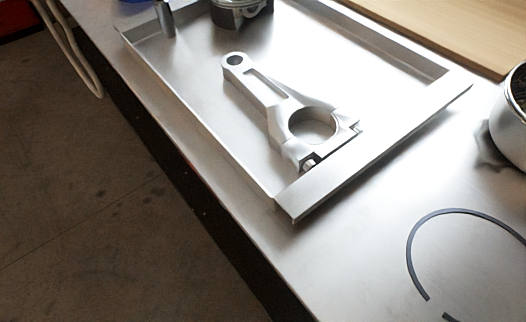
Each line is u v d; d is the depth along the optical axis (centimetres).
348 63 51.2
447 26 54.0
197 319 116.1
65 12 242.4
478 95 45.8
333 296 31.3
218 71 52.0
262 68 47.8
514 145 36.7
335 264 33.1
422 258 32.9
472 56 49.1
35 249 136.5
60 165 162.4
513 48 49.5
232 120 45.4
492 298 30.3
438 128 42.8
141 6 66.8
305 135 43.0
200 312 117.4
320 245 34.4
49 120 182.3
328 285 31.9
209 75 51.6
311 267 33.0
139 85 51.8
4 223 144.7
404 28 54.8
